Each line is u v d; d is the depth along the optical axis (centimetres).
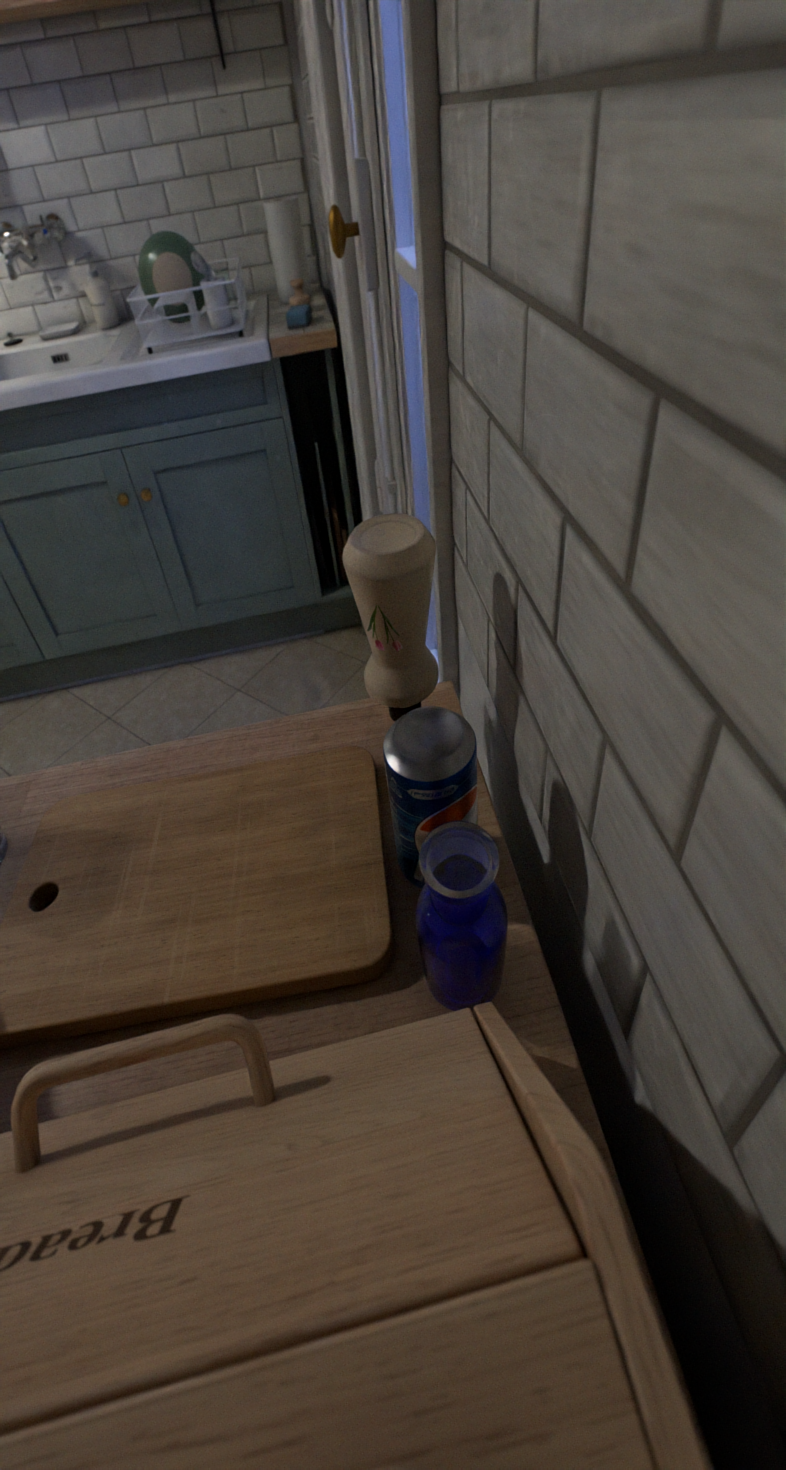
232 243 202.3
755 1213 25.0
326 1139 25.0
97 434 176.9
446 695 60.2
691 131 18.5
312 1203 21.4
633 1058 35.9
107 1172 26.5
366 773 51.8
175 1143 27.5
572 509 32.0
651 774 27.7
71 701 222.4
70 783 57.7
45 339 199.6
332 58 122.2
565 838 42.0
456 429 55.2
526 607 42.8
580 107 24.8
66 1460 15.1
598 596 30.4
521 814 54.5
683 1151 30.7
